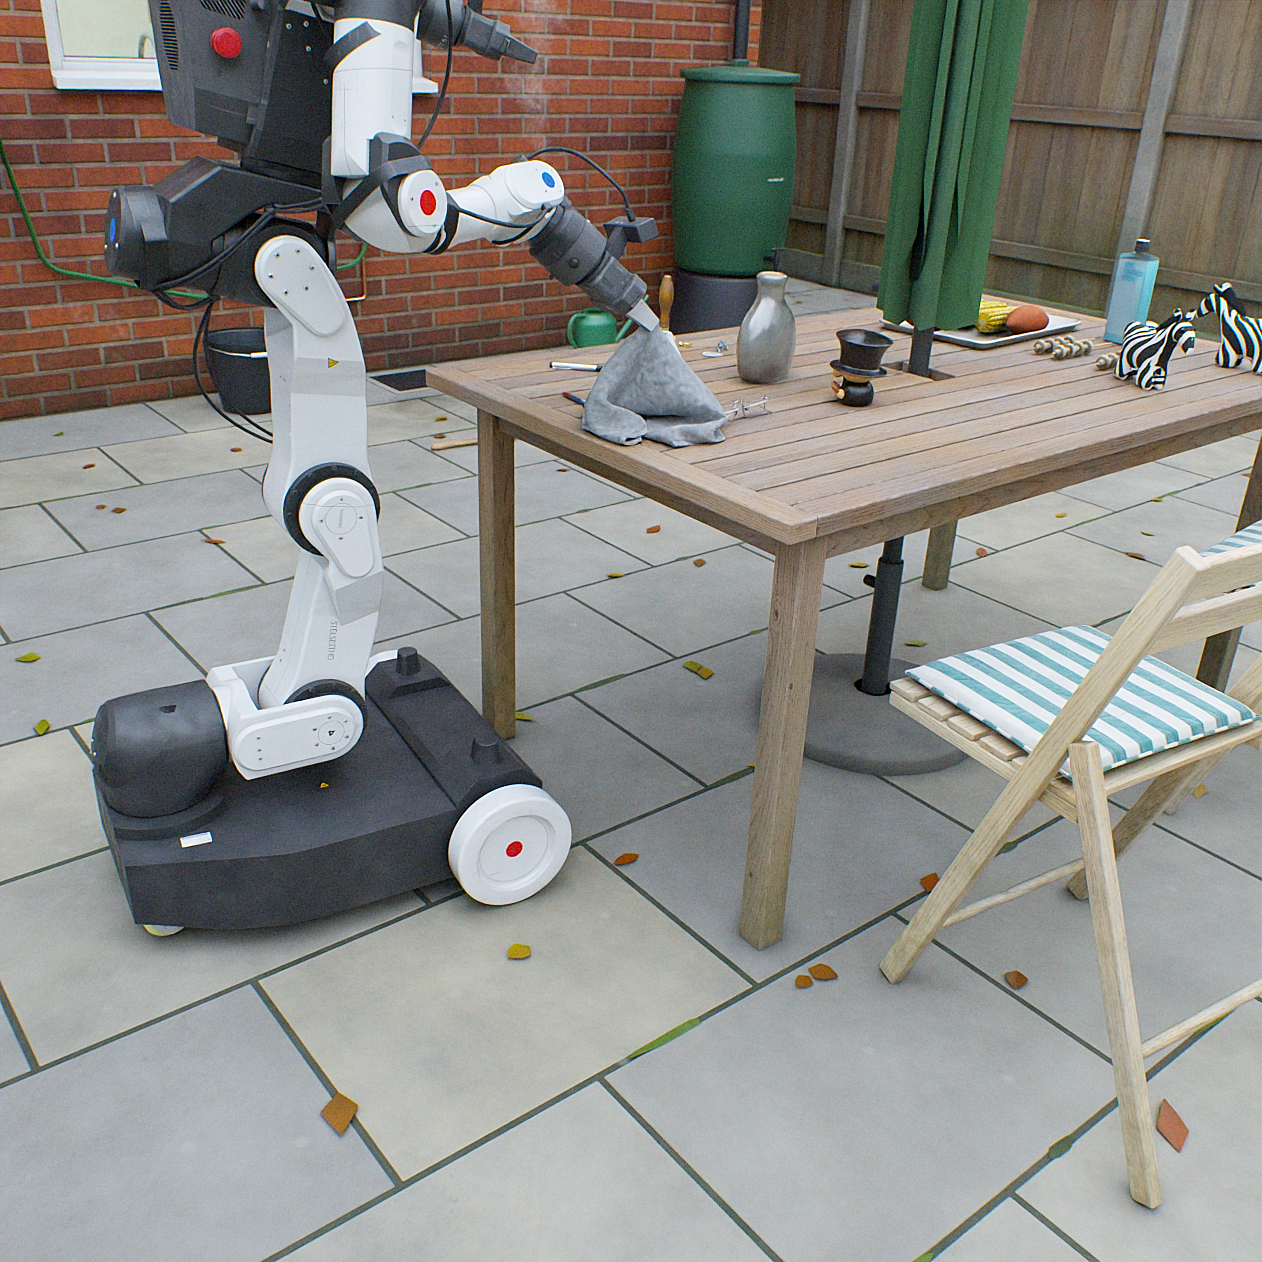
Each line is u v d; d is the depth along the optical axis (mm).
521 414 1926
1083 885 2034
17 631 2799
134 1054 1667
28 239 4092
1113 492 4002
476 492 3767
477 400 2021
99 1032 1701
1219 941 1969
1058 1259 1436
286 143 1538
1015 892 1865
